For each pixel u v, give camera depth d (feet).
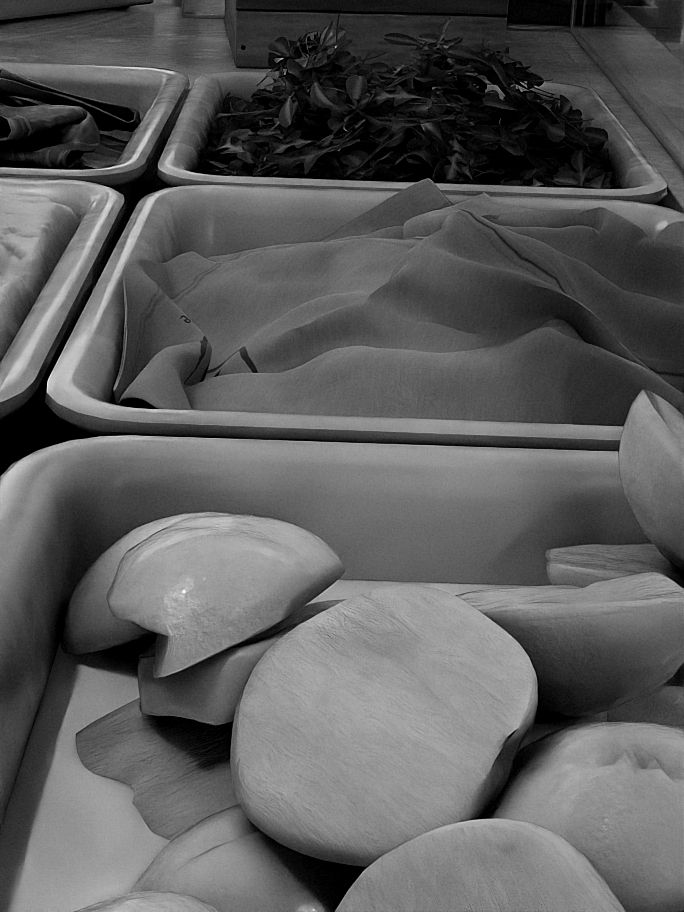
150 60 4.167
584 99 3.601
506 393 1.930
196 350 2.142
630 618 1.243
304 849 1.133
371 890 1.006
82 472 1.671
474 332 2.117
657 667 1.272
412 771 1.127
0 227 2.442
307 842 1.130
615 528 1.702
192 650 1.306
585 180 2.996
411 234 2.470
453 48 3.267
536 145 3.126
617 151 3.132
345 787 1.141
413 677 1.198
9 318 2.131
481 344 2.095
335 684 1.213
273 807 1.160
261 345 2.190
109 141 3.438
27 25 4.623
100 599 1.530
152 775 1.371
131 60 4.157
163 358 2.018
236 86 3.715
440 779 1.115
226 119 3.382
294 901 1.153
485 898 0.989
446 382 1.957
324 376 2.029
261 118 3.349
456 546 1.706
